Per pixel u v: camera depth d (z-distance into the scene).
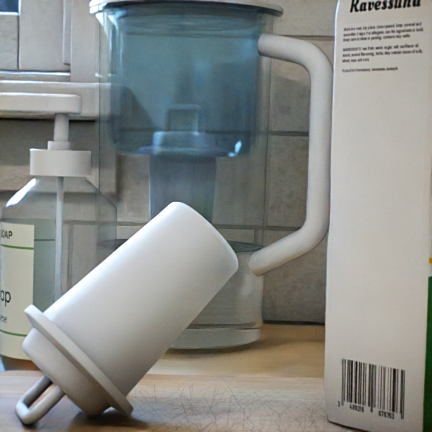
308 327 0.942
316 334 0.906
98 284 0.497
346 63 0.501
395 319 0.484
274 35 0.806
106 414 0.519
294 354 0.814
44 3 1.007
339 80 0.504
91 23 0.962
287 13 0.952
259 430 0.496
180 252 0.500
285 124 0.956
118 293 0.492
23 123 0.954
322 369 0.760
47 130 0.953
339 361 0.507
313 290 0.962
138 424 0.501
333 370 0.509
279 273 0.963
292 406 0.545
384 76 0.486
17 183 0.957
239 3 0.789
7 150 0.956
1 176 0.957
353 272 0.499
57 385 0.489
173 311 0.498
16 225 0.670
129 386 0.499
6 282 0.678
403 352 0.482
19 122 0.954
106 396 0.488
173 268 0.497
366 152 0.493
